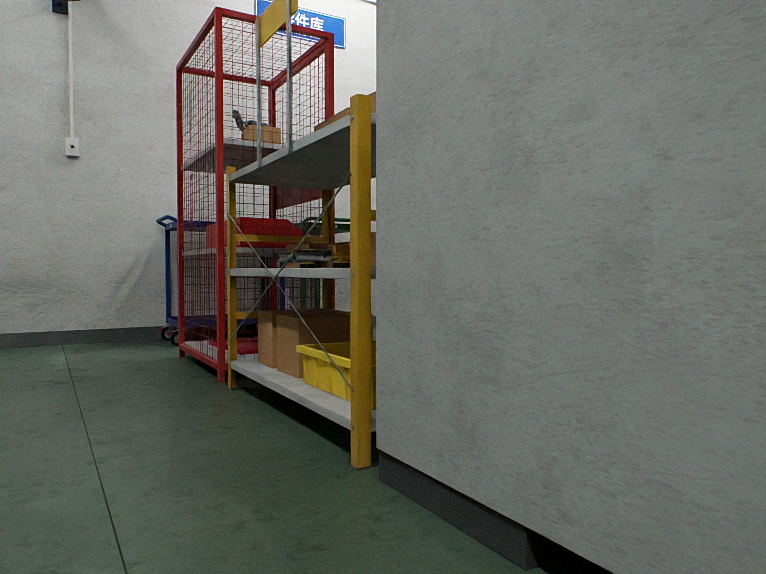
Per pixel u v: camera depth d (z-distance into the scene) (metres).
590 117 0.848
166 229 4.189
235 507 1.255
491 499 1.049
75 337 3.993
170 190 4.288
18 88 3.792
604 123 0.827
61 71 3.913
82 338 4.014
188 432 1.835
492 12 1.027
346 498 1.305
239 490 1.352
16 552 1.055
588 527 0.863
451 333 1.144
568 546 0.896
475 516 1.101
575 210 0.874
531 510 0.963
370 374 1.503
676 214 0.736
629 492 0.801
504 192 1.008
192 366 3.090
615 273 0.815
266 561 1.023
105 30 4.042
